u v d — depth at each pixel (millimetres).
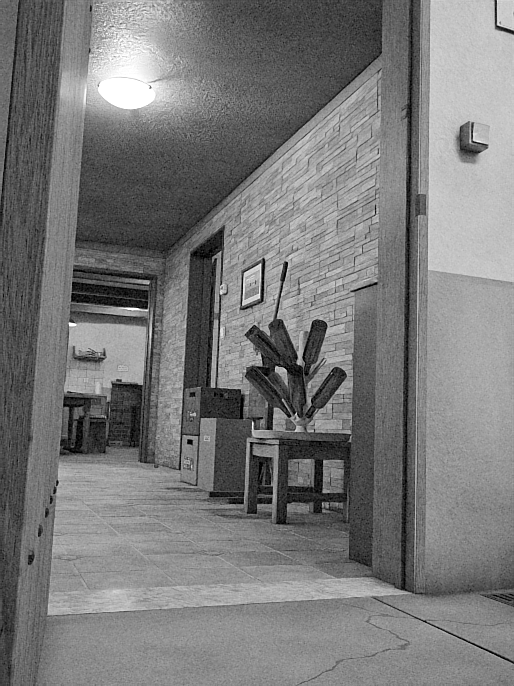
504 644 1348
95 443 9239
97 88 3913
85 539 2367
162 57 3556
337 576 1923
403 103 1969
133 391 12613
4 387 548
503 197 1987
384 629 1419
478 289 1917
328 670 1161
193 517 3052
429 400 1820
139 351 12761
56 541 2305
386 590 1774
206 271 6552
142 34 3353
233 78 3741
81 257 7182
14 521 539
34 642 867
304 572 1960
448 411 1839
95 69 3703
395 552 1821
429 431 1810
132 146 4710
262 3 3072
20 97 576
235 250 5318
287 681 1103
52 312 725
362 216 3485
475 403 1874
